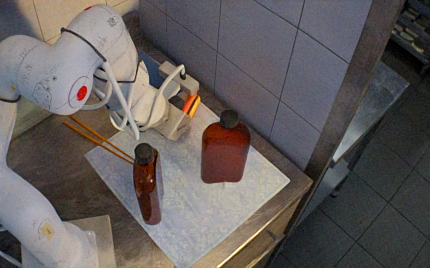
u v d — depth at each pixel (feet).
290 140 2.956
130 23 3.544
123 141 3.000
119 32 1.626
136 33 3.692
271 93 2.821
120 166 2.864
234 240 2.577
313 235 5.657
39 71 1.460
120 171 2.839
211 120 3.165
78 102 1.554
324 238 5.631
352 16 1.897
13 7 2.595
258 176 2.880
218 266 2.464
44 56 1.485
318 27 2.129
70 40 1.499
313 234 5.667
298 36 2.294
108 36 1.573
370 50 1.924
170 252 2.498
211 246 2.539
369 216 5.868
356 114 3.646
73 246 2.067
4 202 1.584
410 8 8.576
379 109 3.707
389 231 5.712
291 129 2.871
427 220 5.830
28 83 1.482
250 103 3.101
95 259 2.294
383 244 5.576
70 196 2.692
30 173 2.776
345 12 1.918
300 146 2.898
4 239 2.435
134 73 1.900
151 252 2.493
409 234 5.677
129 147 2.970
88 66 1.551
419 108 7.348
